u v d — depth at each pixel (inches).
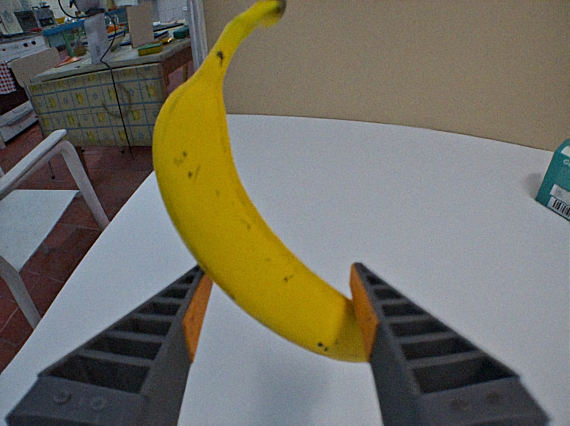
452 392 2.87
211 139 4.84
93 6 42.94
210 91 4.78
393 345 3.77
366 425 7.51
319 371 8.90
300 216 14.09
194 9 17.62
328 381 8.63
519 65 15.91
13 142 101.68
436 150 18.13
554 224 12.87
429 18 15.90
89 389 2.83
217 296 11.08
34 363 8.67
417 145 18.57
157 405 3.11
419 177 16.04
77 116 53.30
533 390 7.48
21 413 2.46
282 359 9.25
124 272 11.94
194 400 8.23
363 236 13.03
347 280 11.41
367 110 20.55
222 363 9.17
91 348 3.59
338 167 16.88
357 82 19.55
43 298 47.15
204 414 7.92
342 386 8.48
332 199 14.89
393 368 3.59
